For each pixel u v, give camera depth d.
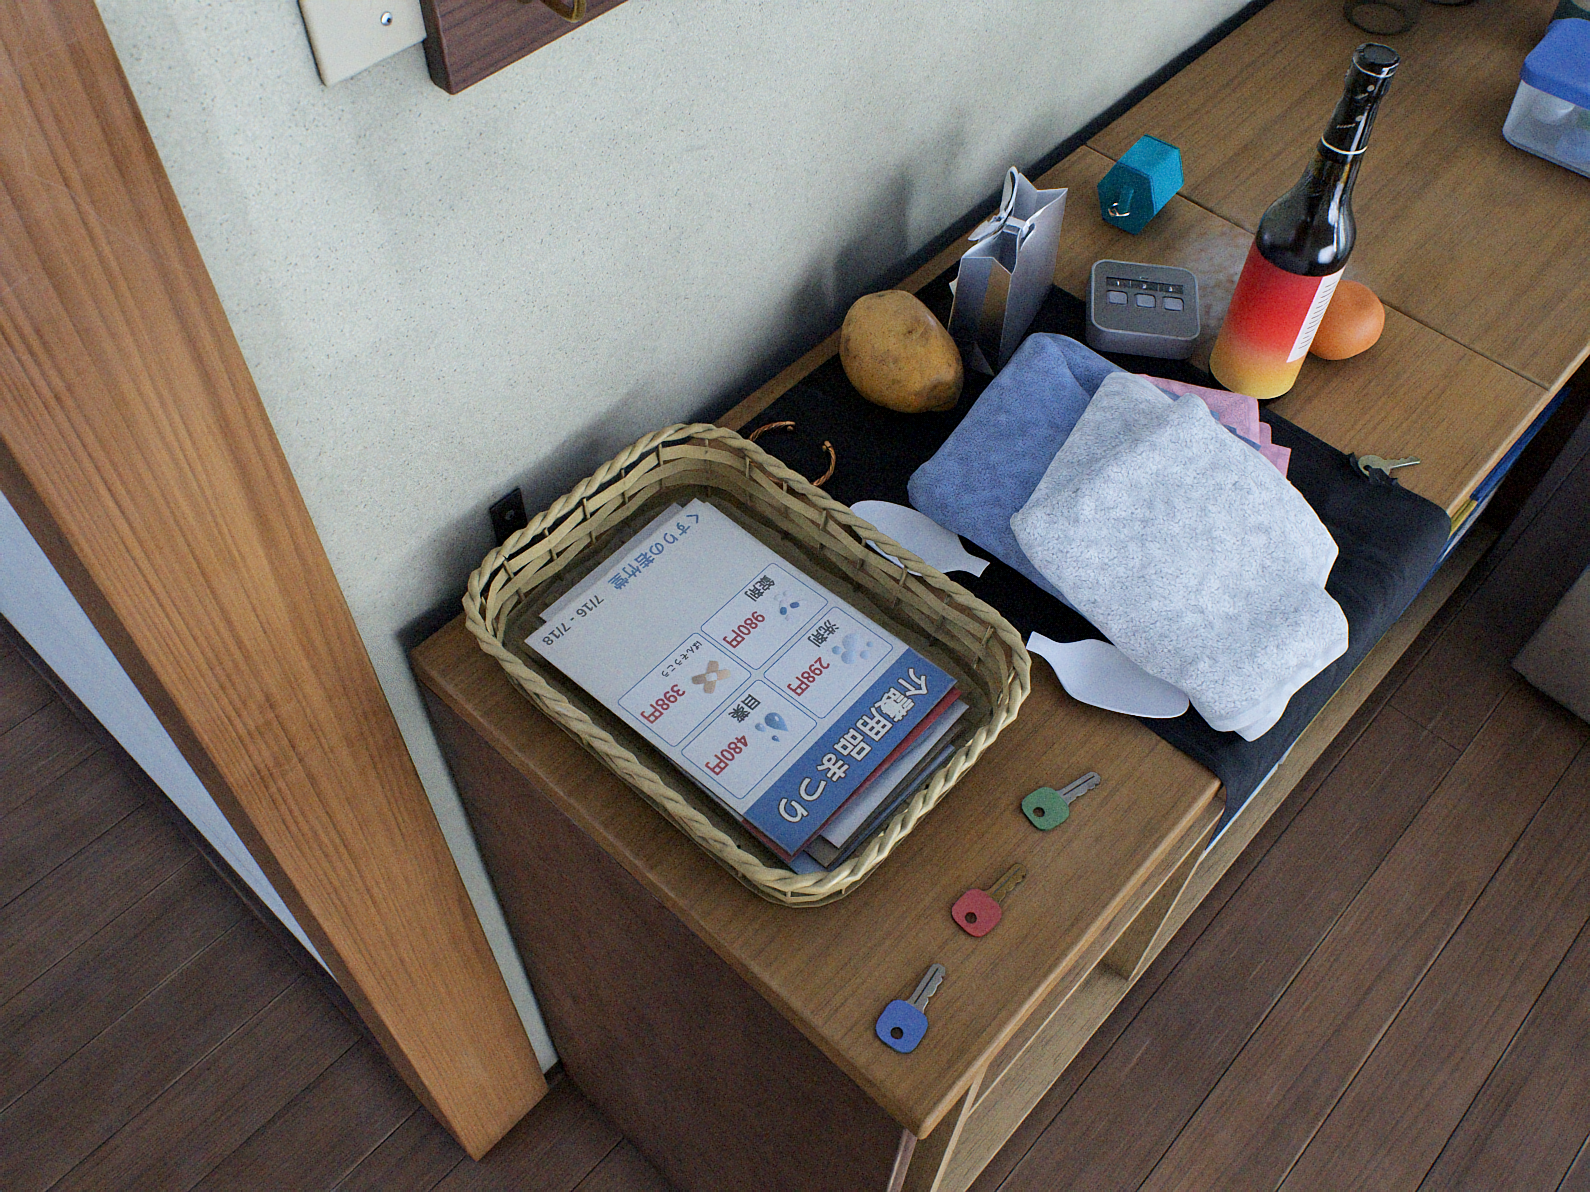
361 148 0.681
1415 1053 1.688
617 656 0.890
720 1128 1.158
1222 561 0.895
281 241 0.677
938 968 0.792
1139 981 1.736
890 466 1.015
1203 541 0.891
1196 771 0.872
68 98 0.543
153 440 0.668
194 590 0.745
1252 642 0.883
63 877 1.798
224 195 0.639
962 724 0.884
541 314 0.853
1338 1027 1.705
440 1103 1.415
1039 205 1.061
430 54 0.672
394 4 0.640
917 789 0.858
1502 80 1.308
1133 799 0.860
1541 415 1.822
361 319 0.745
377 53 0.649
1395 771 1.915
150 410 0.656
